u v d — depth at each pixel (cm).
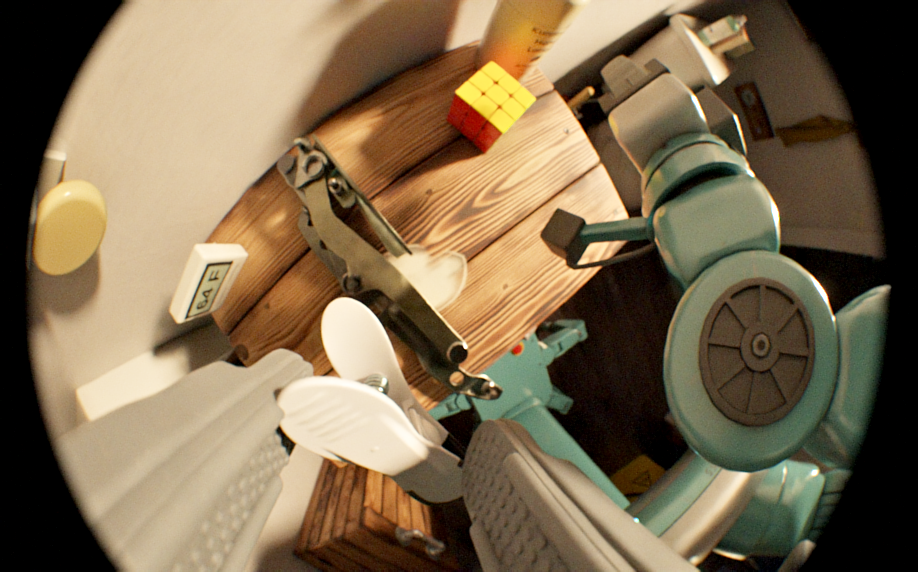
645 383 133.9
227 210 21.3
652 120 8.4
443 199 25.5
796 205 48.7
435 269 26.3
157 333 22.1
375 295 24.8
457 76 23.7
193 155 11.6
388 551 49.3
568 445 60.8
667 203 8.3
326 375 25.7
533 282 28.3
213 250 16.6
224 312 22.4
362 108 22.5
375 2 11.6
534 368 84.8
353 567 48.7
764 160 58.6
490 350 28.5
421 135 24.1
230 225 21.4
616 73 13.0
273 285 23.9
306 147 20.2
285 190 22.3
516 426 6.6
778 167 51.5
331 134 22.4
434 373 25.9
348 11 11.1
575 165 27.5
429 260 26.1
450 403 83.7
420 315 24.4
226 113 11.5
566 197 27.8
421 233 25.6
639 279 121.2
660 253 8.7
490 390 25.8
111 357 12.0
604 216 29.0
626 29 35.7
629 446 141.4
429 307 24.5
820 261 98.8
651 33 42.1
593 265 13.3
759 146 57.5
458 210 25.9
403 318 25.2
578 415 125.3
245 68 9.6
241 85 10.6
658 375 136.0
